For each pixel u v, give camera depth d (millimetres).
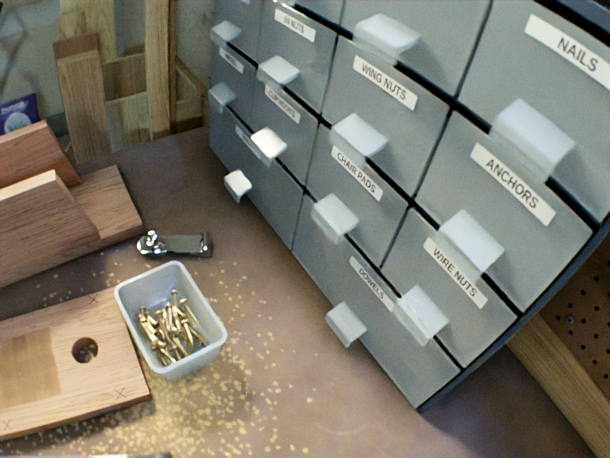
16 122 1643
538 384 437
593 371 352
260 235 547
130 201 529
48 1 1468
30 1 1403
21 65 1609
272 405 392
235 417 377
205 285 480
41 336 372
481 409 410
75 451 315
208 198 580
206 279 486
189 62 1157
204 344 416
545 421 399
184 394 384
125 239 505
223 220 556
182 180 599
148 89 760
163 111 818
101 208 512
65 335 381
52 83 1805
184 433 355
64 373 352
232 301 471
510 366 453
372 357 446
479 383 434
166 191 578
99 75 697
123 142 1102
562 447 373
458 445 377
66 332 384
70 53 963
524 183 218
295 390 407
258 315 464
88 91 706
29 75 1680
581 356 365
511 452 371
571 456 363
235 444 357
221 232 540
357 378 425
